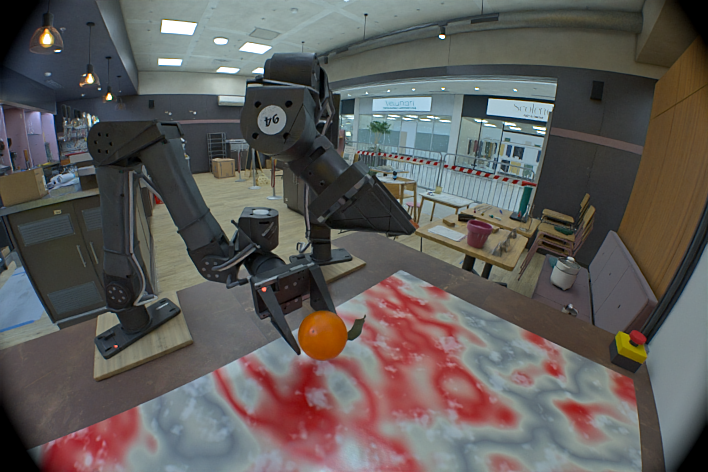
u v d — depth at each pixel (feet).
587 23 5.278
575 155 7.890
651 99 5.084
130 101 15.874
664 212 2.405
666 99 2.605
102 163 0.780
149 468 0.604
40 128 7.745
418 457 0.841
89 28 4.373
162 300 1.516
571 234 6.693
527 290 7.026
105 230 0.931
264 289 0.999
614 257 3.766
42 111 7.500
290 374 1.225
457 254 9.284
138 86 15.866
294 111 0.619
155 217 10.619
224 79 21.255
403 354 1.424
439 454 0.848
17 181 2.309
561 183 8.594
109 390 0.852
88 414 0.691
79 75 7.970
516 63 8.507
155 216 10.750
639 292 2.238
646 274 2.538
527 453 0.793
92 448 0.564
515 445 0.842
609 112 6.430
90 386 0.824
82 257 3.569
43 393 0.650
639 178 3.880
